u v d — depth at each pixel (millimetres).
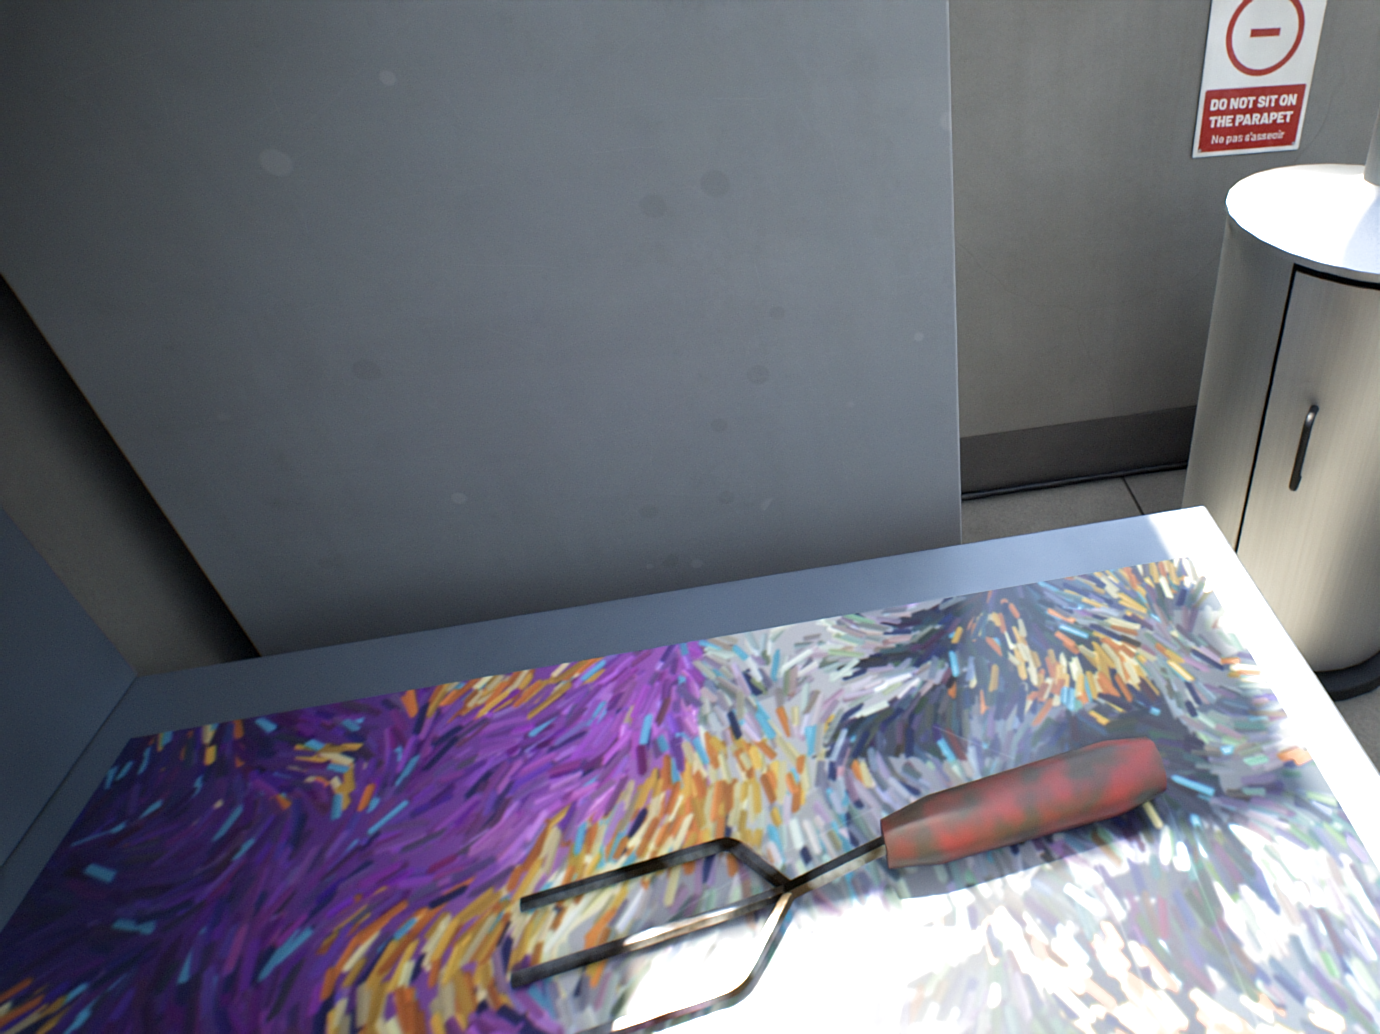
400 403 460
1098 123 1512
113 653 428
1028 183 1542
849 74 423
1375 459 1217
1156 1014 317
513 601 545
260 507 473
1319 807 382
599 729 415
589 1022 314
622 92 404
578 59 393
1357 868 360
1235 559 510
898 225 470
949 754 404
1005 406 1792
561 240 434
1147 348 1795
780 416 517
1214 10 1448
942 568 504
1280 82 1543
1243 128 1575
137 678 440
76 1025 314
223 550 482
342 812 380
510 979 321
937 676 440
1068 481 1917
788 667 445
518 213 422
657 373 484
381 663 448
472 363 457
